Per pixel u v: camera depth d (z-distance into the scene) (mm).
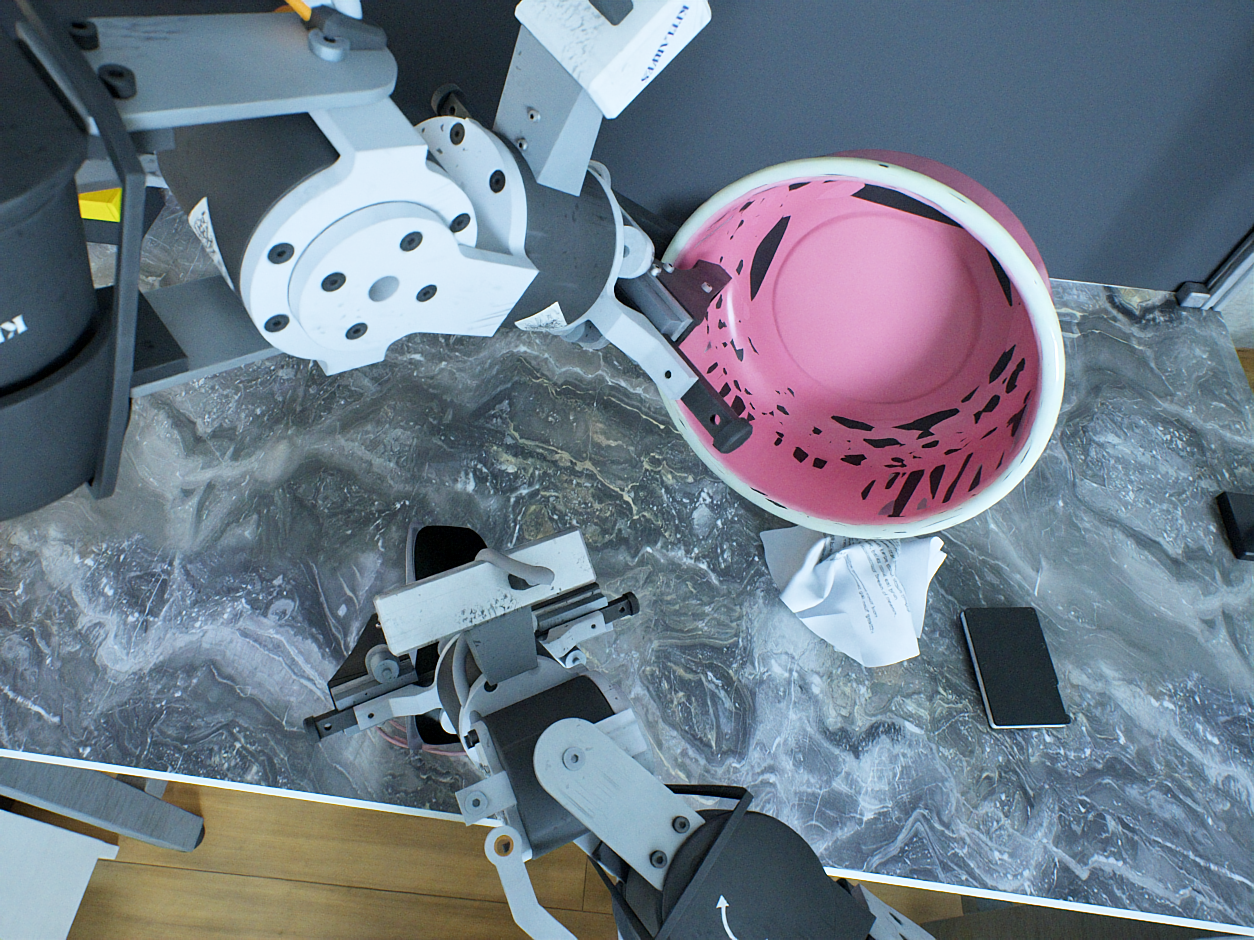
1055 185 729
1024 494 675
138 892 1200
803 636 600
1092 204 740
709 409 256
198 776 533
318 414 697
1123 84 646
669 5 191
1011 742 563
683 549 637
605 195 251
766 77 679
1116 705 579
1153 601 625
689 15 196
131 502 644
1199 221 741
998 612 597
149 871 1216
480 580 331
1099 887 514
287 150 162
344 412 699
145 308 191
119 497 646
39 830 1020
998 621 594
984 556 642
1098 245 777
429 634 321
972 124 690
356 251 168
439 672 385
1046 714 560
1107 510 669
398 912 1197
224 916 1187
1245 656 603
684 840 284
